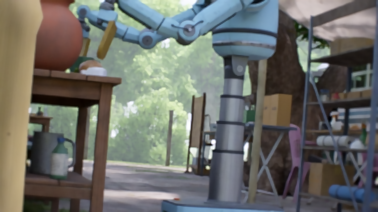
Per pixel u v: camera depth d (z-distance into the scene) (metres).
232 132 3.661
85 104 3.883
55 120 19.877
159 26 3.337
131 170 13.813
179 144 20.919
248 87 27.165
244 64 3.693
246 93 26.877
